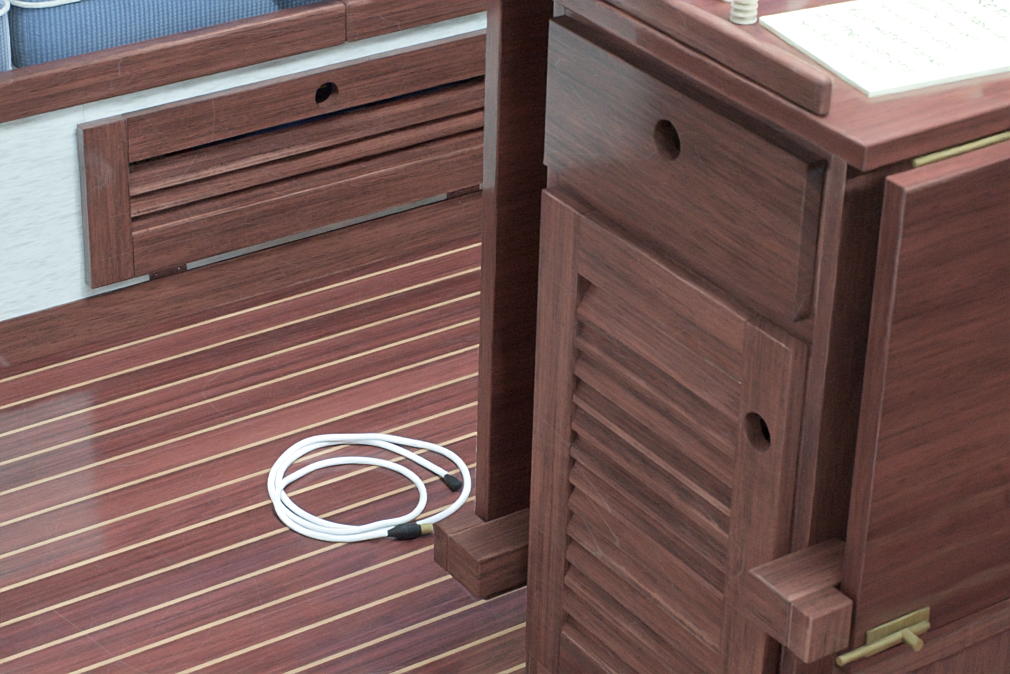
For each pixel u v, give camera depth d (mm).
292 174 3013
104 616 2492
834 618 1891
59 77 2782
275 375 2912
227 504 2673
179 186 2937
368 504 2679
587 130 2030
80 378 2896
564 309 2130
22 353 2919
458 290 3103
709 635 2081
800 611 1886
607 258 2055
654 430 2067
